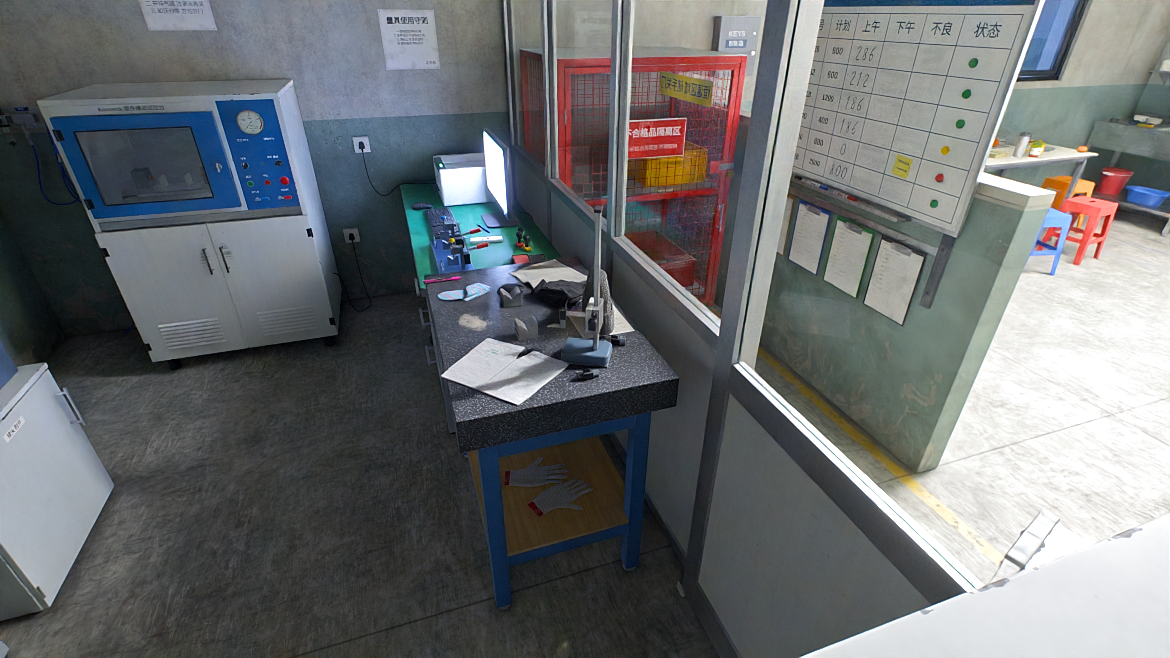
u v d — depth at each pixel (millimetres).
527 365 1539
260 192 2702
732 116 3104
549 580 1907
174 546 2016
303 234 2838
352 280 3692
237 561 1963
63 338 3256
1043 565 183
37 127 2806
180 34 2816
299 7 2920
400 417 2664
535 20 3314
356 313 3573
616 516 1819
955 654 157
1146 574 180
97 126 2365
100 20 2694
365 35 3073
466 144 3520
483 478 1511
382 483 2292
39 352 3032
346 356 3129
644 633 1747
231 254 2772
